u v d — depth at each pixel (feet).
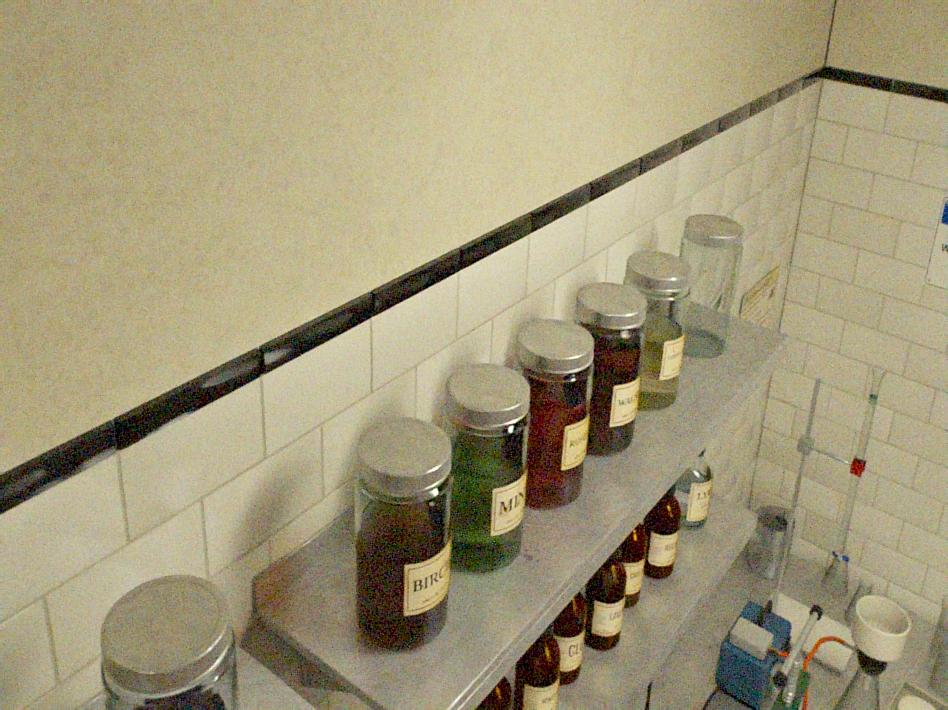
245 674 2.822
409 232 3.276
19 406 2.204
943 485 7.166
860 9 6.640
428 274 3.393
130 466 2.506
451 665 2.896
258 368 2.796
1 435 2.184
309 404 3.048
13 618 2.324
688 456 4.044
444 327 3.588
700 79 5.063
